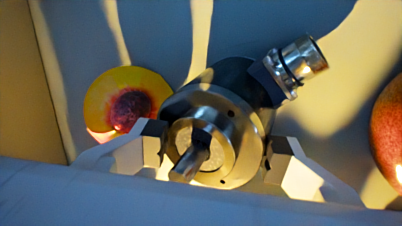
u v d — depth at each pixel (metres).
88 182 0.058
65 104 0.261
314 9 0.117
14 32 0.208
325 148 0.148
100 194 0.055
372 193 0.148
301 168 0.088
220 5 0.137
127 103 0.154
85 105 0.150
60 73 0.238
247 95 0.101
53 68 0.240
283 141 0.101
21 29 0.212
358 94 0.126
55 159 0.301
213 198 0.057
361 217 0.056
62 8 0.195
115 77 0.165
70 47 0.213
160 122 0.105
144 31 0.169
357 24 0.112
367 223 0.055
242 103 0.094
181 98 0.101
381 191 0.145
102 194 0.055
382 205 0.149
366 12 0.109
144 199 0.055
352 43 0.117
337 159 0.148
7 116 0.226
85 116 0.148
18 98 0.231
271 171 0.097
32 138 0.260
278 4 0.124
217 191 0.060
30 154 0.264
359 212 0.058
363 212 0.058
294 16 0.123
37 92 0.248
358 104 0.128
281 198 0.060
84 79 0.225
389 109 0.101
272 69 0.112
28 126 0.251
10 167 0.059
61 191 0.054
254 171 0.101
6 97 0.220
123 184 0.058
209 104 0.096
